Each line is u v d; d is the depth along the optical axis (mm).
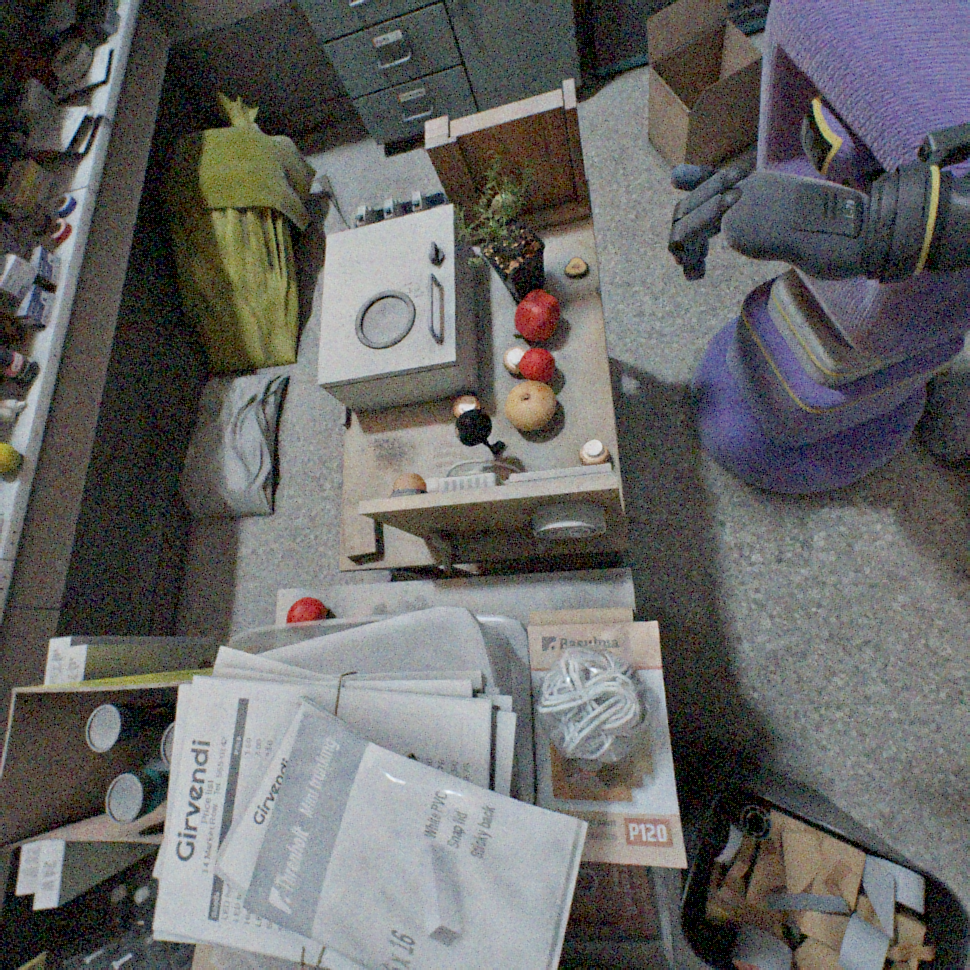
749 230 317
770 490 1481
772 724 1336
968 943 780
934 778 1222
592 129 1994
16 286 1206
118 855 700
